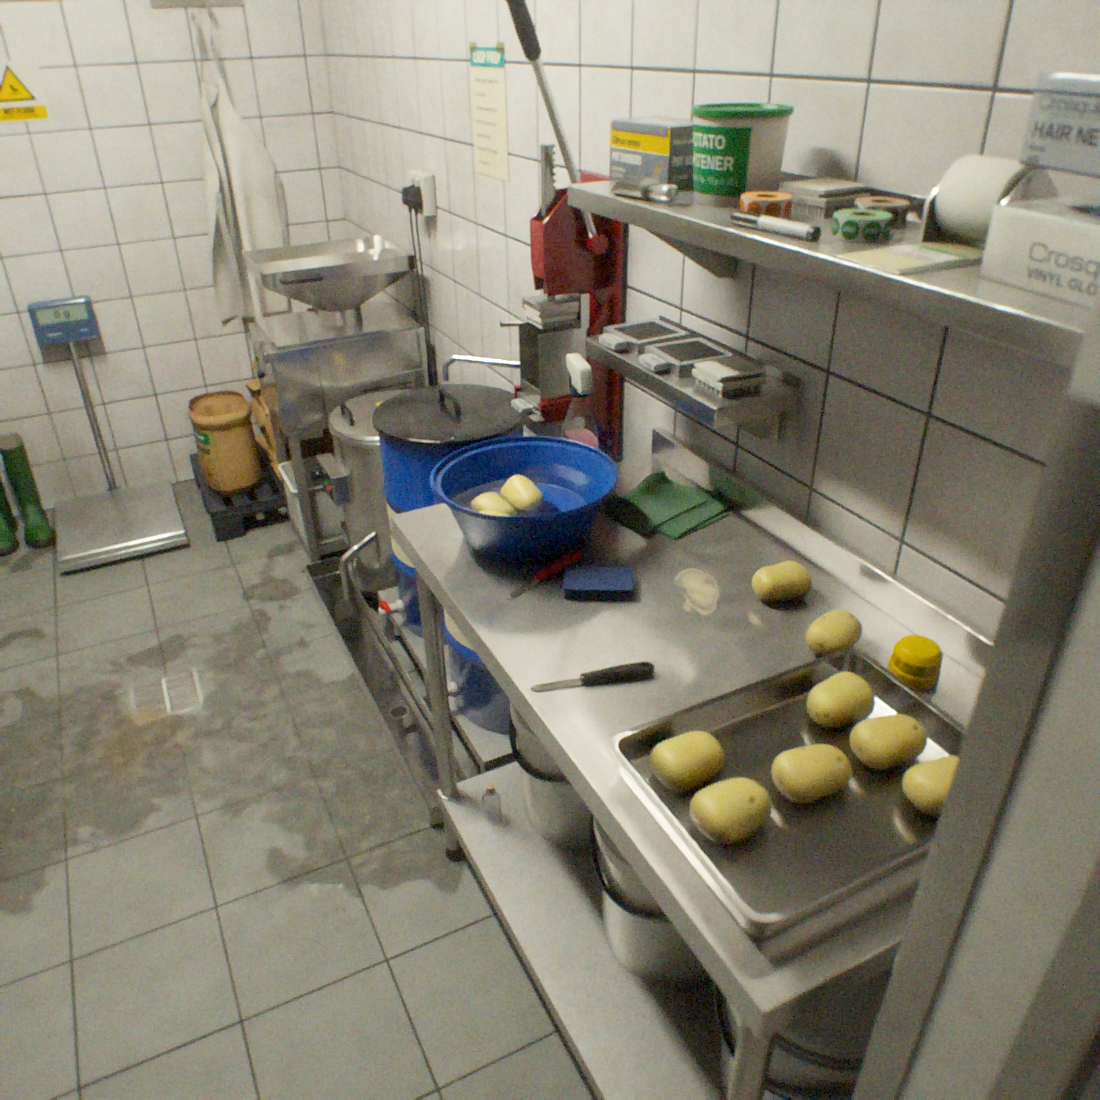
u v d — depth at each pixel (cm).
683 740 104.8
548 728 114.9
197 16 311.7
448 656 246.4
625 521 160.7
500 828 190.5
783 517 152.2
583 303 185.1
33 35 293.0
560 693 120.6
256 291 351.3
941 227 100.0
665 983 157.8
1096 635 51.8
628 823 100.8
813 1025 115.9
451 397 229.9
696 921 89.5
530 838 188.0
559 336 185.9
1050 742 56.6
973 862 65.0
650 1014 153.6
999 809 61.6
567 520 144.2
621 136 142.8
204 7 311.4
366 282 281.7
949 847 67.0
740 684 121.6
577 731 114.0
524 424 201.5
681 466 177.5
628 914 151.9
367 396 286.8
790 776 100.5
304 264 301.8
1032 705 56.9
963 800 64.5
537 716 117.5
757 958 85.7
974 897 66.1
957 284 86.1
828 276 97.4
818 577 144.6
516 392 200.2
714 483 168.5
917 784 98.9
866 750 105.0
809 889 92.2
